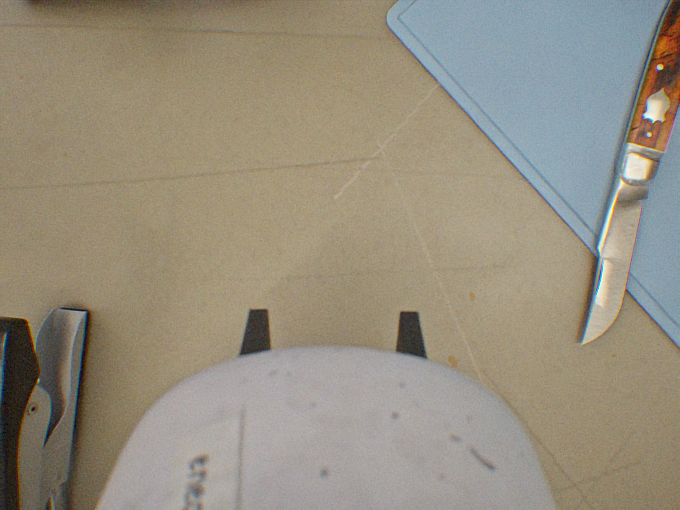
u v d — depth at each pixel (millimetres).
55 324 293
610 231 251
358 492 64
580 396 264
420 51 267
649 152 245
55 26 295
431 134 269
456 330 271
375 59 272
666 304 255
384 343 276
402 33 268
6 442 236
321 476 65
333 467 66
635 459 261
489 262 268
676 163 253
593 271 261
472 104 264
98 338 297
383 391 78
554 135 260
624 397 261
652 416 260
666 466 259
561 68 258
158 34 287
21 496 251
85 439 300
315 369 81
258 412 74
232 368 85
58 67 295
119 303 295
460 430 76
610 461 263
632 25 254
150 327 293
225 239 285
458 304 270
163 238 290
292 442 69
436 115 269
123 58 290
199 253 288
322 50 275
